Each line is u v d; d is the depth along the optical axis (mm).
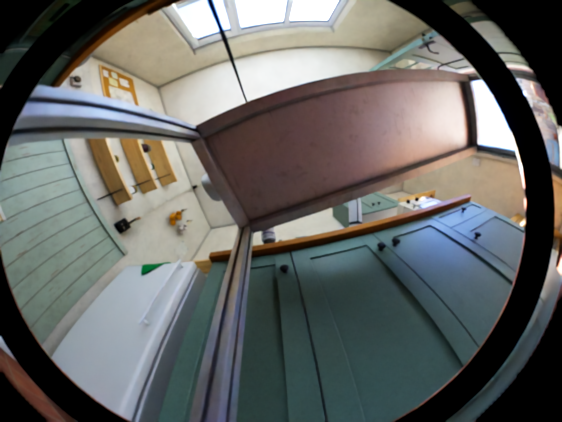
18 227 208
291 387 181
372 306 309
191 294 554
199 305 442
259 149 399
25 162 234
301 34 895
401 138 357
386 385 125
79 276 467
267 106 313
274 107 333
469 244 300
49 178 378
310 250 599
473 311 137
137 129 153
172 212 1475
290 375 207
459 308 171
